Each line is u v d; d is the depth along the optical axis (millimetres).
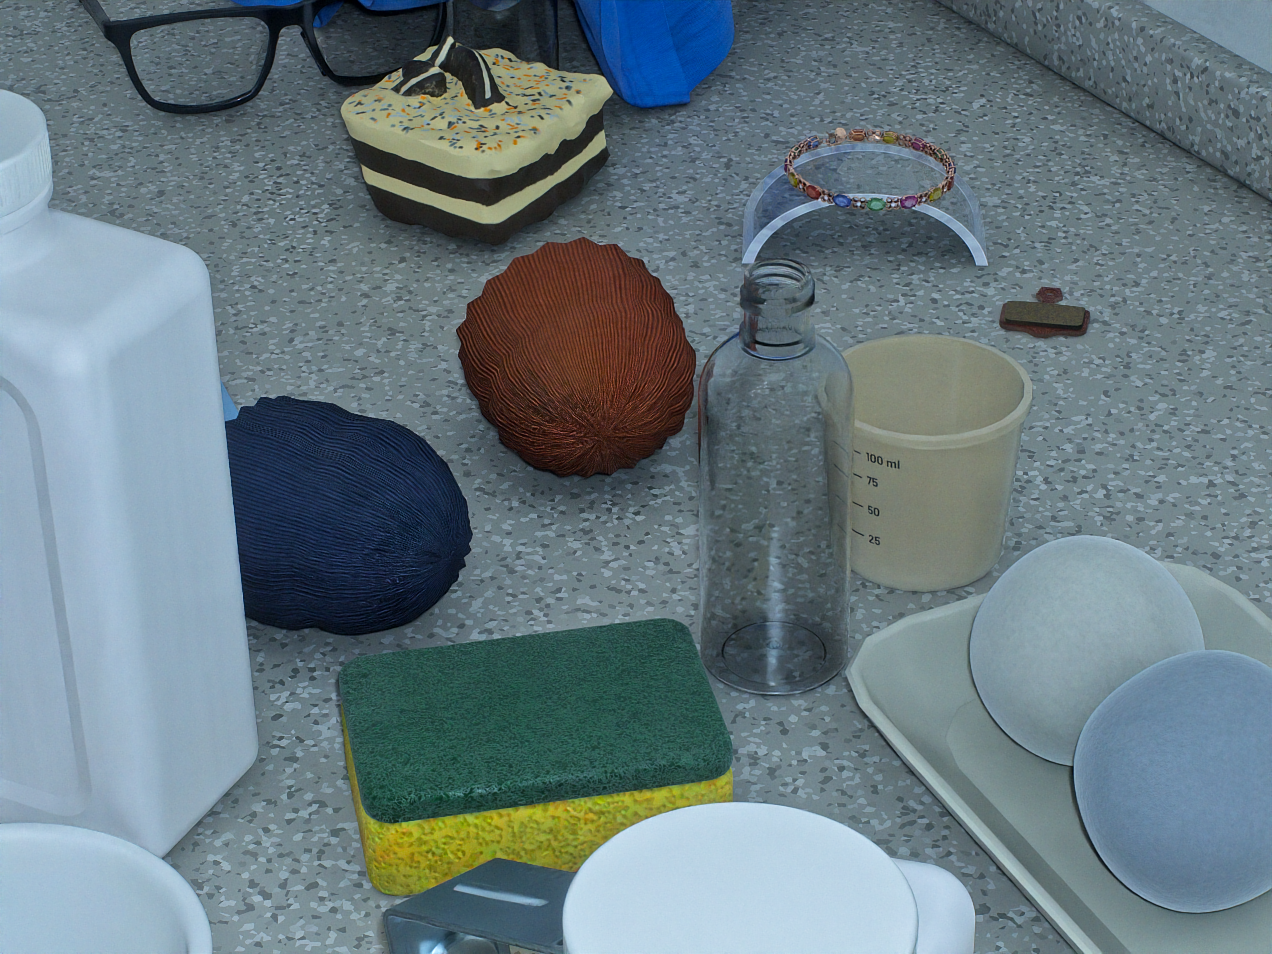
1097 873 753
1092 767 727
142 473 714
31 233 712
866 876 469
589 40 1144
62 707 746
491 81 1065
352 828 782
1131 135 1126
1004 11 1192
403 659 791
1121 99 1138
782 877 470
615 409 891
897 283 1030
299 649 851
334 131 1141
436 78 1061
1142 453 933
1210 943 729
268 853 773
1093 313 1009
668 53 1149
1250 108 1070
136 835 758
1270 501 908
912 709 807
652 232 1065
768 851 475
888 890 466
